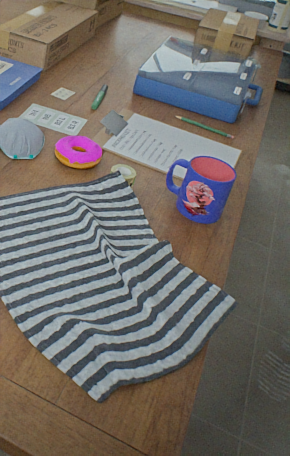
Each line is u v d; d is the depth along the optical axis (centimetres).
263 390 159.6
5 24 158.2
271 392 159.3
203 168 105.1
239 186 114.3
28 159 113.3
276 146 294.3
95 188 106.0
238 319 182.5
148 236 95.7
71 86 147.7
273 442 145.8
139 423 65.4
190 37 197.8
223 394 156.8
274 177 265.8
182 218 102.1
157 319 77.8
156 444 63.4
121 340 74.5
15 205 98.7
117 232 95.6
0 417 63.9
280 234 226.4
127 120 133.6
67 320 75.0
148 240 94.7
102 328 76.0
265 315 185.6
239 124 140.1
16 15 166.9
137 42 185.8
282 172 271.0
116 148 121.0
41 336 74.1
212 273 90.0
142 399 68.3
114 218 98.9
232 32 172.7
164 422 65.9
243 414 152.0
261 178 263.4
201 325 79.5
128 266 83.5
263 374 164.5
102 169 113.4
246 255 211.9
